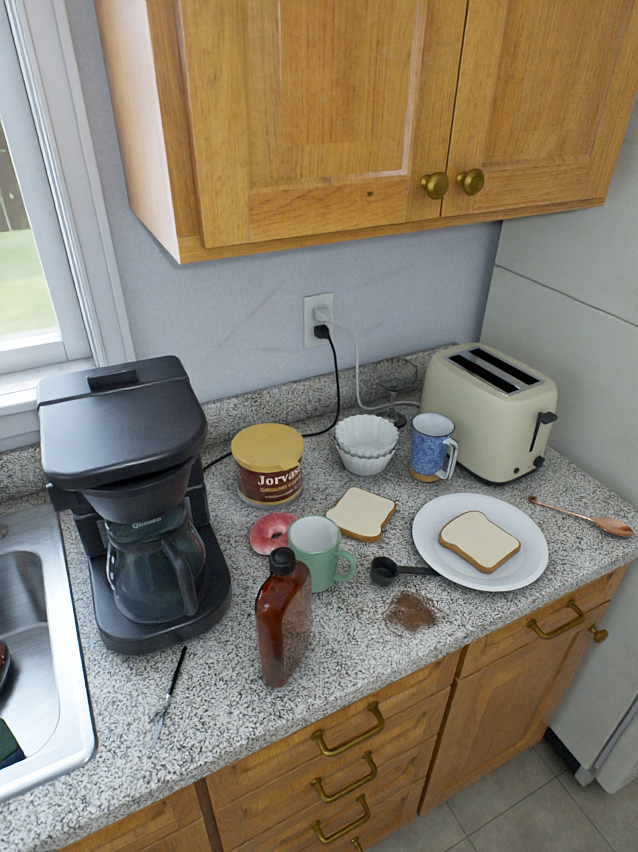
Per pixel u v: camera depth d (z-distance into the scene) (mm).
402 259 1177
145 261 936
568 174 835
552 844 1352
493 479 1061
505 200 805
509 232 1190
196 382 1104
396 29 613
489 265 1300
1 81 785
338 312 1173
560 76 739
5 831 596
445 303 1300
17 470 1004
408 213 741
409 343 1314
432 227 796
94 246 872
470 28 647
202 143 580
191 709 709
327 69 600
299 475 1021
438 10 619
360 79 621
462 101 692
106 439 634
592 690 1316
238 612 832
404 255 1174
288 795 880
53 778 639
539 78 726
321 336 1145
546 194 835
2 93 792
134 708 709
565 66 734
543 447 1077
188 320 1027
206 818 833
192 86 549
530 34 687
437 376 1098
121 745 671
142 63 578
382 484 1078
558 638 1076
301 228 682
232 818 827
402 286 1215
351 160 672
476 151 739
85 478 587
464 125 710
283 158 631
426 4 611
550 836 1366
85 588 865
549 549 943
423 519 980
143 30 543
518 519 984
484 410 1012
